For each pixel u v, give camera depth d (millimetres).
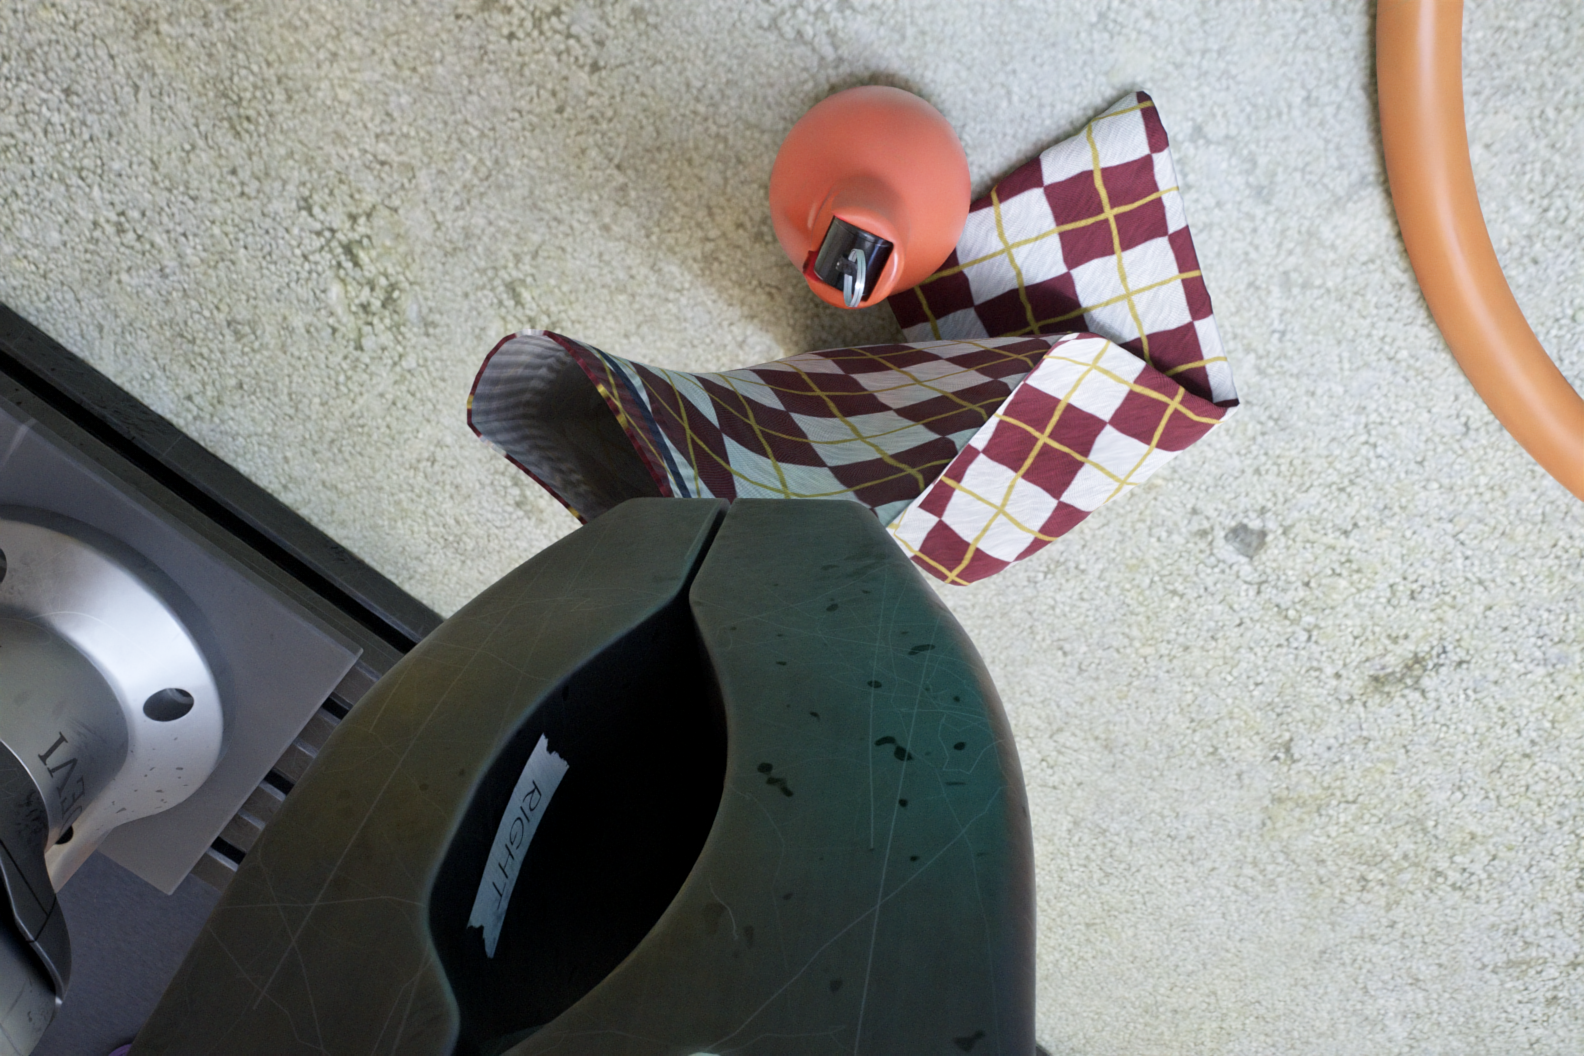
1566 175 301
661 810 139
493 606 130
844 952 89
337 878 99
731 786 102
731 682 114
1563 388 311
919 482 218
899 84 313
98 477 349
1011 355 287
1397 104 286
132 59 339
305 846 102
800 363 292
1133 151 300
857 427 257
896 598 126
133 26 334
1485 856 397
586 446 223
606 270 347
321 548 396
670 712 135
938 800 99
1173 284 324
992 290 326
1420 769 385
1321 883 411
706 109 323
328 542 400
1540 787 382
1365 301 322
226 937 96
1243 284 324
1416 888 406
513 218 344
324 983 92
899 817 98
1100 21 300
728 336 351
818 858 95
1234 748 391
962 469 355
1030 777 408
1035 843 420
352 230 353
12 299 379
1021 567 372
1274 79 300
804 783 102
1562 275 312
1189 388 336
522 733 113
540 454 195
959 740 104
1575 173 301
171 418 391
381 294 361
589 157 333
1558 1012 422
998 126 315
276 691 376
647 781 135
